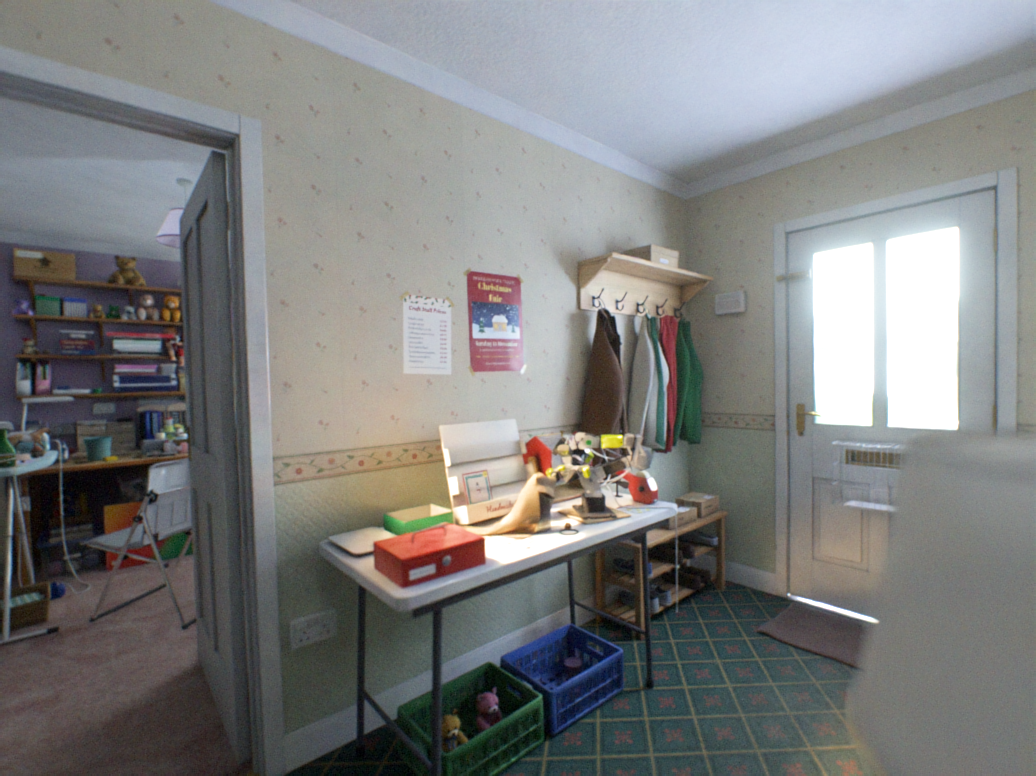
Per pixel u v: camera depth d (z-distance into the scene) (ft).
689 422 9.529
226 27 4.709
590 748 5.384
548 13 5.253
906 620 0.969
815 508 8.572
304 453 5.239
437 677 4.141
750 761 5.132
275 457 5.049
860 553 8.056
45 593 9.266
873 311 7.799
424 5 5.097
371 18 5.261
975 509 0.854
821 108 7.233
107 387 13.180
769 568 9.159
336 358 5.457
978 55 6.026
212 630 6.116
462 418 6.575
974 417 6.913
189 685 6.656
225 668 5.698
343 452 5.517
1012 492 0.804
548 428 7.633
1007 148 6.534
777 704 6.023
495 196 6.908
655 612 7.939
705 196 9.843
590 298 8.163
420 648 6.182
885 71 6.348
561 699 5.649
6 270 11.872
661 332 9.188
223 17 4.691
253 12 4.842
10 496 8.857
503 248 7.012
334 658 5.464
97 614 8.550
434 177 6.257
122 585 10.111
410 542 4.344
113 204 10.338
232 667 5.178
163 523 8.784
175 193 9.862
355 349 5.599
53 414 12.469
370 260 5.706
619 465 5.838
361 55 5.578
